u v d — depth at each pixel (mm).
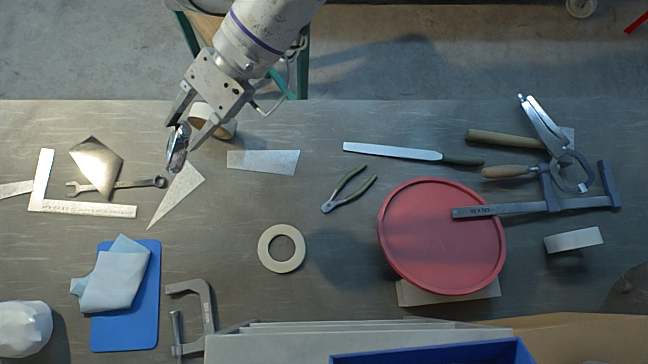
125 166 1097
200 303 1025
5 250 1037
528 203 1074
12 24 2171
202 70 697
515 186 1122
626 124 1175
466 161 1106
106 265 1030
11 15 2183
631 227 1108
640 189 1133
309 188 1101
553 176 1078
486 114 1167
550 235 1095
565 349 770
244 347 523
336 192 1089
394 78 2180
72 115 1123
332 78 2168
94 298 985
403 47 2224
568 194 1122
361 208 1093
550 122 1113
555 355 767
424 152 1119
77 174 1087
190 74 707
